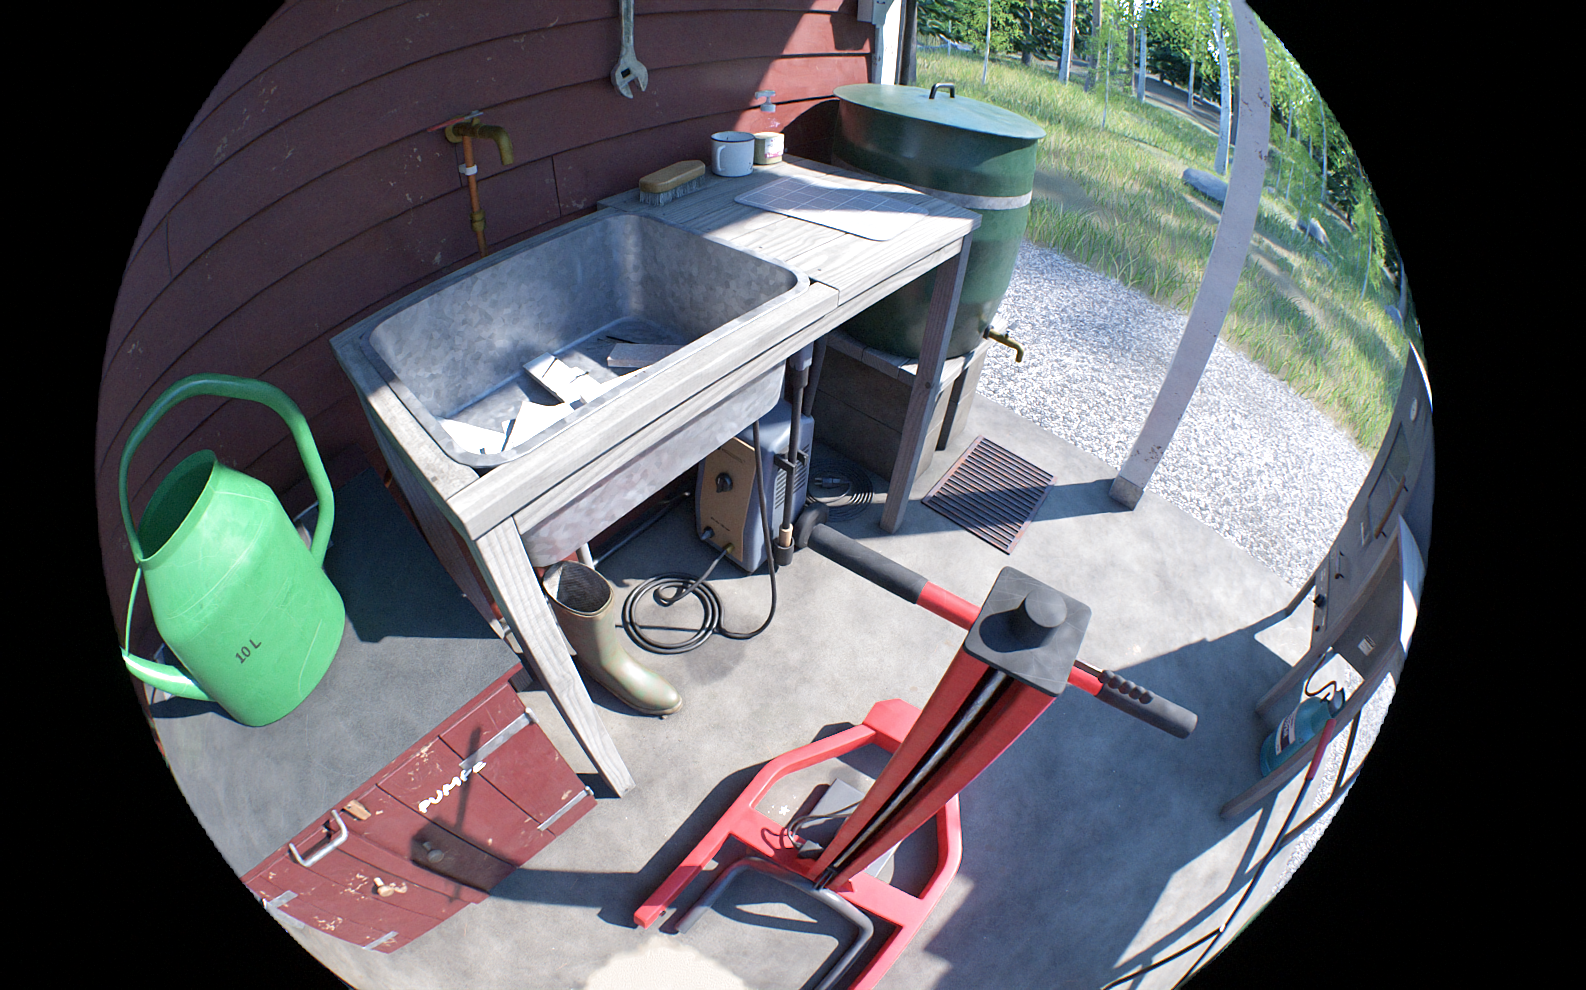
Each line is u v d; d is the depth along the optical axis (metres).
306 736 0.504
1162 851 0.950
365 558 0.707
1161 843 0.968
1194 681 1.292
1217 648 1.359
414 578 0.693
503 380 0.952
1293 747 0.906
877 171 1.227
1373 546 0.838
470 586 1.017
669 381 0.638
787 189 1.083
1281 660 1.288
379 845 0.571
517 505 0.536
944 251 1.033
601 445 0.589
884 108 1.120
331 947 0.603
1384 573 0.756
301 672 0.528
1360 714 0.752
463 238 0.883
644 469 0.744
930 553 1.626
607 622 1.124
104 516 0.358
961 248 1.090
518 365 0.964
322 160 0.595
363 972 0.590
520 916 0.887
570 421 0.584
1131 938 0.781
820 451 1.900
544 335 0.980
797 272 0.822
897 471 1.529
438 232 0.840
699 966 0.854
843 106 1.246
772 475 1.355
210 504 0.403
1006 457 1.908
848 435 1.826
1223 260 1.166
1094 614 1.475
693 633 1.431
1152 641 1.400
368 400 0.611
